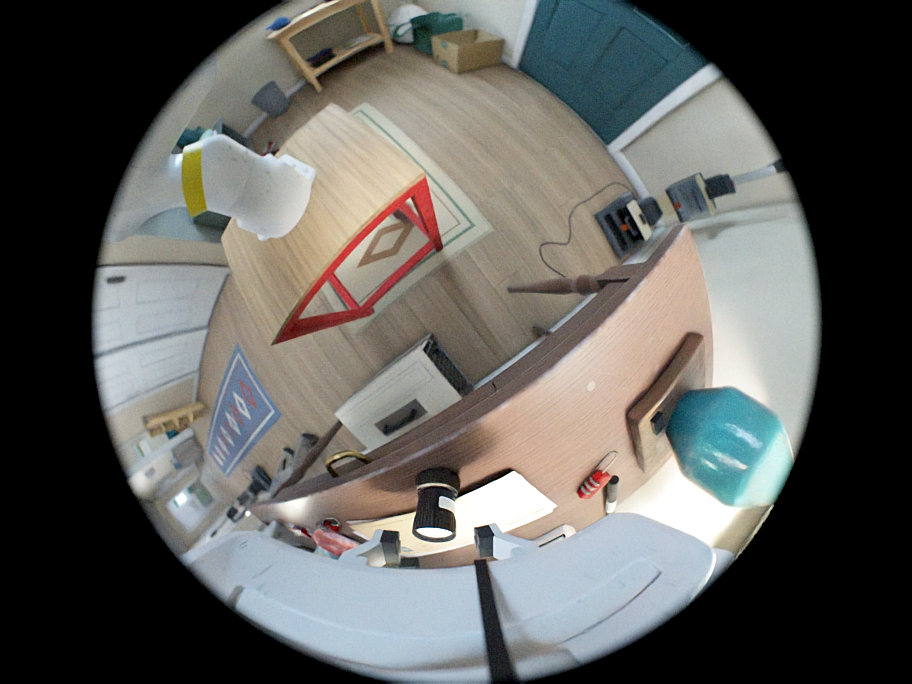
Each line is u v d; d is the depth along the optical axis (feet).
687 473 0.214
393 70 2.179
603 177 2.679
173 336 1.675
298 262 0.963
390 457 0.510
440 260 2.909
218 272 2.353
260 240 0.928
